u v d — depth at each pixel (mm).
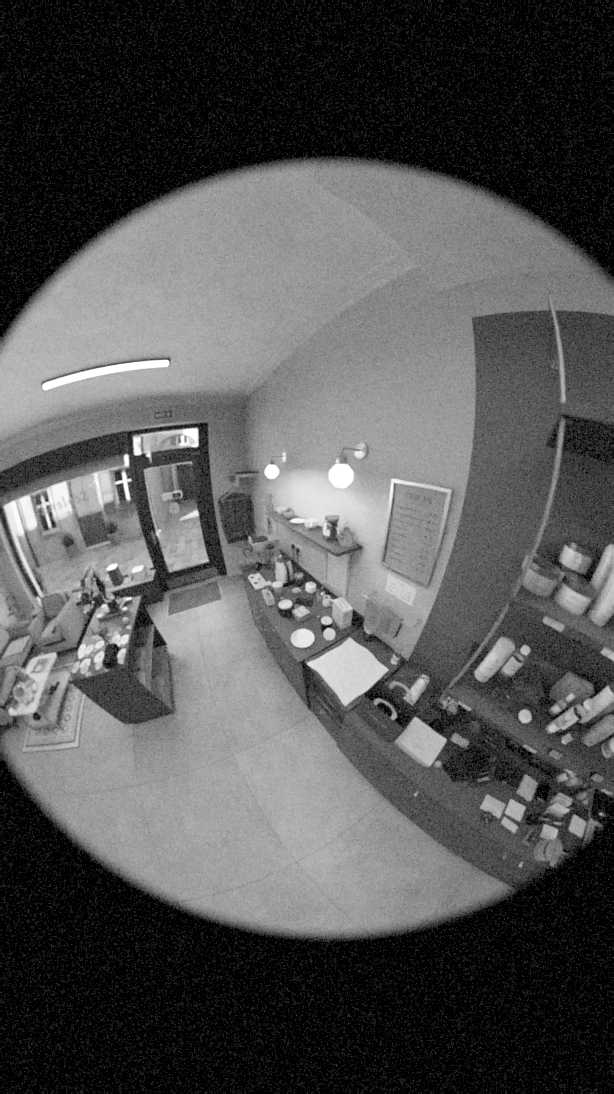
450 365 425
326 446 1080
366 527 987
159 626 1889
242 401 2201
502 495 441
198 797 485
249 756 883
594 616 165
